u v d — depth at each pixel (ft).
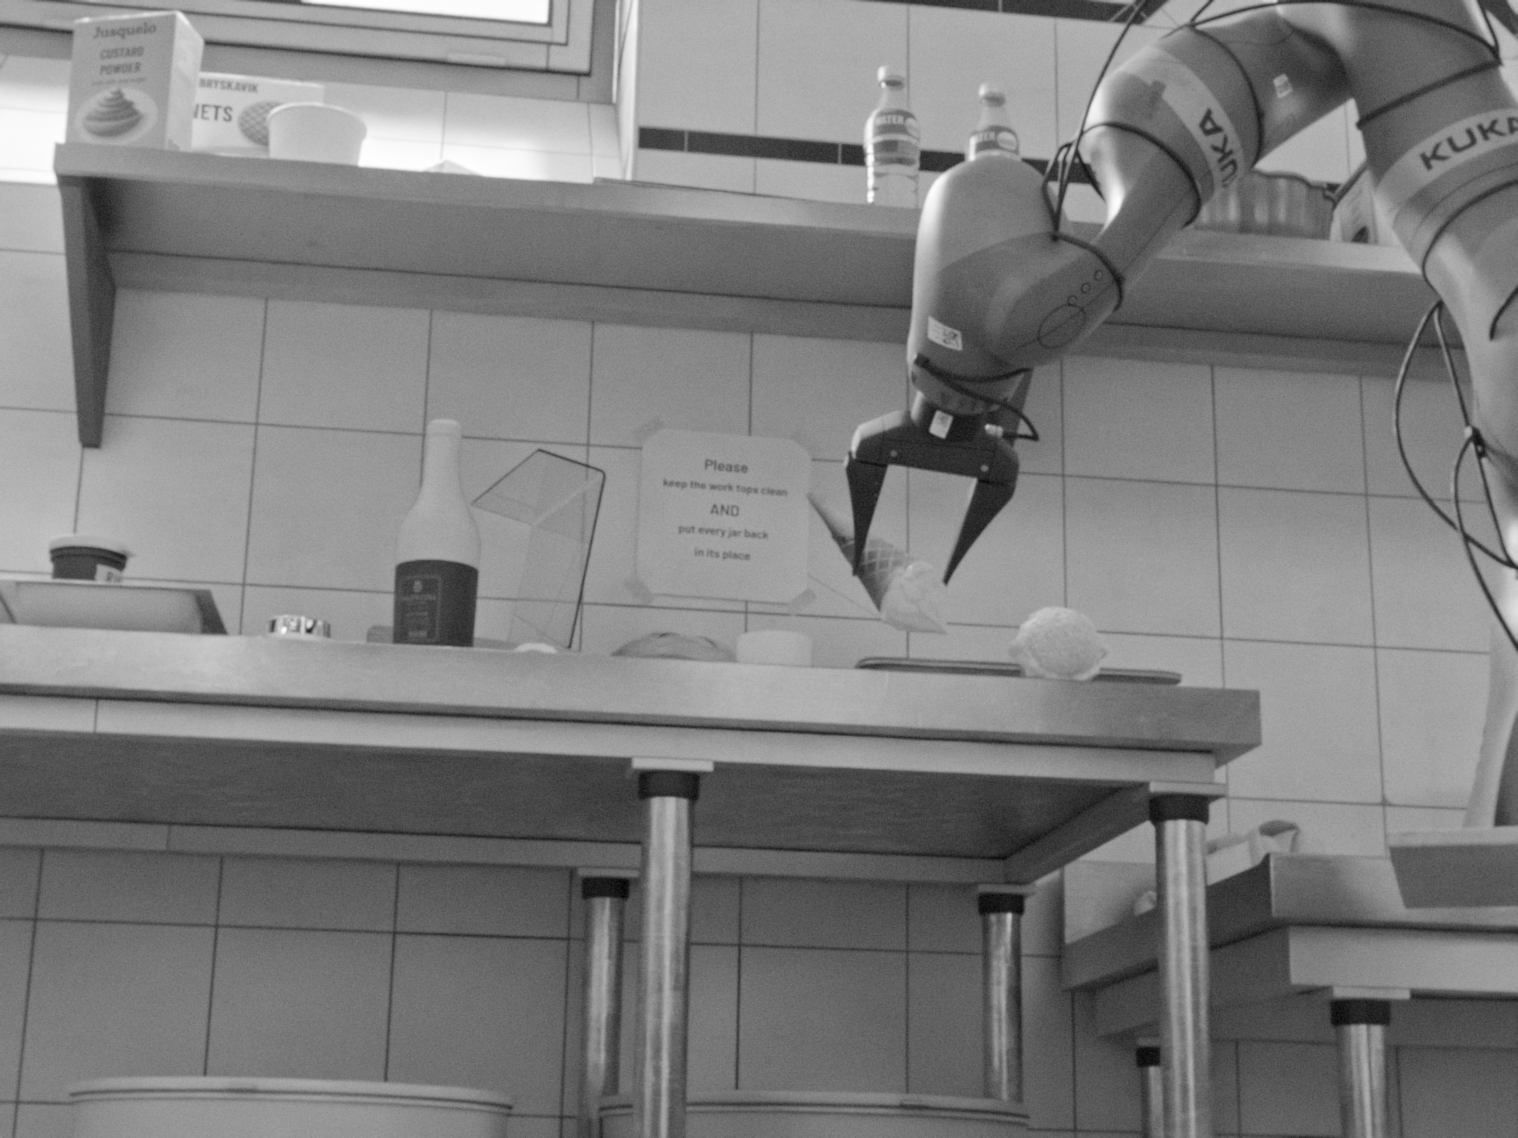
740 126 9.896
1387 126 6.242
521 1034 8.777
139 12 10.621
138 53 8.583
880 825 8.248
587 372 9.509
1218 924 7.309
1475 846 5.385
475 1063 8.726
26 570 8.978
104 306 9.016
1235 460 9.809
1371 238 9.199
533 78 10.900
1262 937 7.198
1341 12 6.254
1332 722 9.560
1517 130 6.154
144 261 9.198
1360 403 9.961
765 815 8.097
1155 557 9.643
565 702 6.523
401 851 8.600
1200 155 6.316
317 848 8.561
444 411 9.380
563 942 8.890
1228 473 9.788
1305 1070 9.161
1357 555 9.772
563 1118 8.720
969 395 6.477
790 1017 8.935
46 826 8.446
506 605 9.205
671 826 6.581
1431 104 6.170
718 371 9.590
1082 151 10.093
